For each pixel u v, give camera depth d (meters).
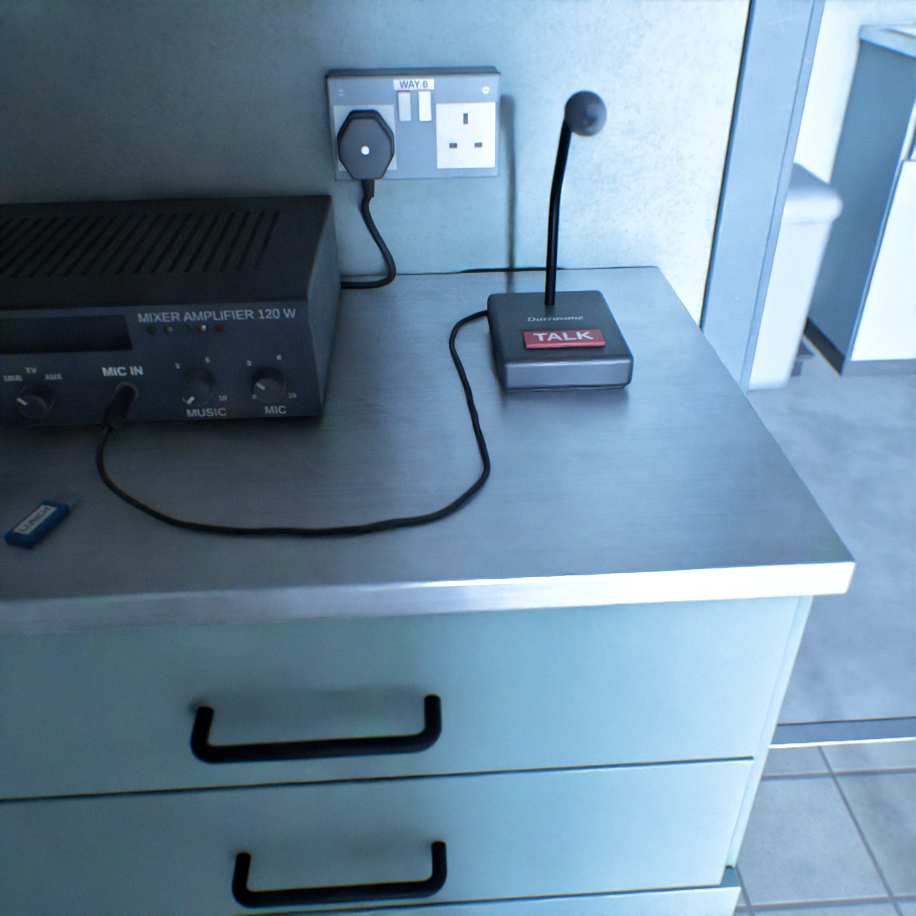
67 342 0.569
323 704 0.534
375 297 0.803
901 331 2.288
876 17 2.179
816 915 1.168
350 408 0.634
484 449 0.579
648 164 0.809
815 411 2.271
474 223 0.830
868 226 2.205
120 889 0.632
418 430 0.608
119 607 0.472
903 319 2.268
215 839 0.604
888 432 2.182
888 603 1.668
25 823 0.582
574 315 0.694
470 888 0.658
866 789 1.329
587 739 0.568
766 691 0.551
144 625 0.481
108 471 0.569
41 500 0.543
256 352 0.581
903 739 1.404
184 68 0.740
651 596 0.491
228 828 0.598
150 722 0.534
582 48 0.750
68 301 0.563
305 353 0.583
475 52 0.747
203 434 0.606
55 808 0.575
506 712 0.548
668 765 0.589
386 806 0.595
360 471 0.566
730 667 0.537
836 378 2.419
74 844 0.598
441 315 0.769
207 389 0.576
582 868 0.652
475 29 0.737
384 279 0.803
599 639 0.516
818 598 1.682
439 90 0.723
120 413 0.558
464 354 0.705
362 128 0.713
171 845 0.605
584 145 0.796
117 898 0.638
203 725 0.517
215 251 0.636
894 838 1.261
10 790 0.562
